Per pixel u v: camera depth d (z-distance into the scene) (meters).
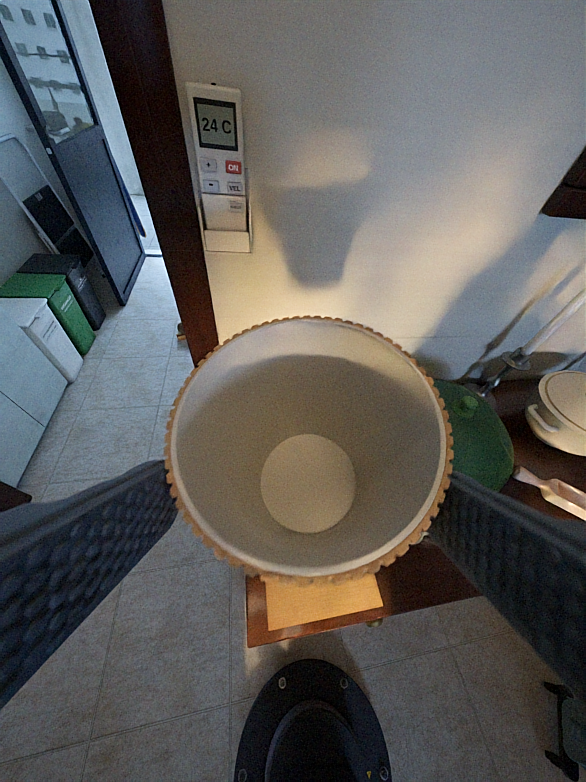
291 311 0.492
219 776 0.799
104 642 0.948
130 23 0.227
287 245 0.399
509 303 0.561
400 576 0.439
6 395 1.137
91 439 1.411
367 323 0.544
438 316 0.559
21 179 1.655
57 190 1.976
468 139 0.333
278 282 0.443
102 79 2.858
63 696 0.862
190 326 0.472
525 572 0.054
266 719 0.847
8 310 1.318
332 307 0.499
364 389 0.140
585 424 0.537
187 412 0.104
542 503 0.547
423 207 0.387
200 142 0.277
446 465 0.085
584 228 0.453
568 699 0.916
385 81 0.283
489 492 0.073
